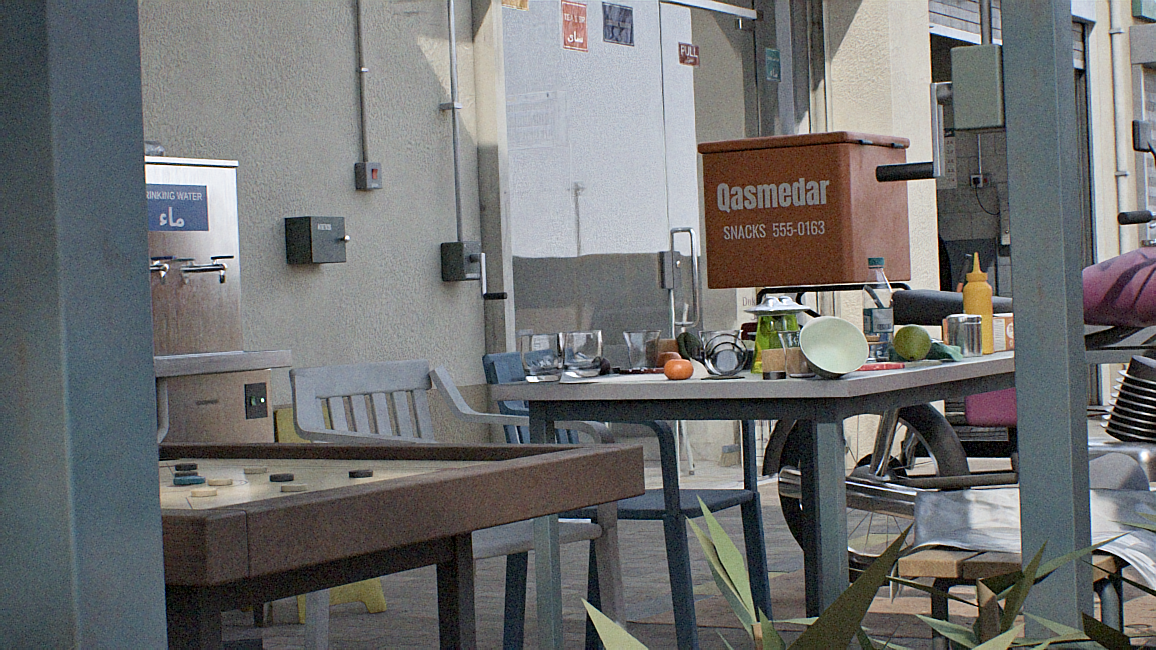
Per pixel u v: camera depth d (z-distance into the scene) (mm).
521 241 11517
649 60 11045
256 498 2360
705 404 3652
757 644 1116
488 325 7564
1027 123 2867
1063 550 2862
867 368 3717
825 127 10073
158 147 5886
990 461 10187
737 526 7857
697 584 6346
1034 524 2883
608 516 4304
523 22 11457
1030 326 2876
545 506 2503
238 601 2278
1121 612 4396
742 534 7593
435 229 7326
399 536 2247
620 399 3682
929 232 10251
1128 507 3636
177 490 2508
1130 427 5401
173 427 5505
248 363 5653
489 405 7575
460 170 7470
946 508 3817
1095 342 5517
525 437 4799
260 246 6506
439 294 7336
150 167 5599
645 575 6599
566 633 5525
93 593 1245
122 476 1269
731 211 5844
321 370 4318
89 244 1250
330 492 2189
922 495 3835
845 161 5665
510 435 4735
